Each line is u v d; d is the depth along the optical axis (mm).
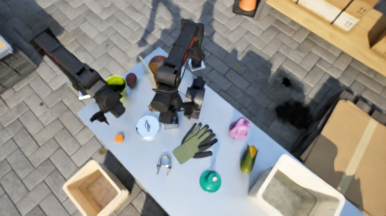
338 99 1571
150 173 989
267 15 2086
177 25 2020
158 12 2082
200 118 1099
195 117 1074
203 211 929
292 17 1789
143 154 1023
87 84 724
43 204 1401
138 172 990
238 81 1790
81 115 1098
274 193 957
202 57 1098
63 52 732
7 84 1711
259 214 926
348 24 1666
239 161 1016
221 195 955
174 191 960
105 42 1932
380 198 1286
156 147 1038
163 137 1058
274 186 969
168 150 1033
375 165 1363
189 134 1058
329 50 1929
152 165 1004
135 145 1040
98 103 820
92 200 1241
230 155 1026
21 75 1755
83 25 2009
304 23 1760
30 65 1760
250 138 1061
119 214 1386
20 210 1387
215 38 1963
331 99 1690
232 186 971
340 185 1312
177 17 2061
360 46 1673
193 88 952
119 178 1473
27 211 1384
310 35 1995
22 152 1537
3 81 1671
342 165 1360
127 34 1972
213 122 1091
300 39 1974
